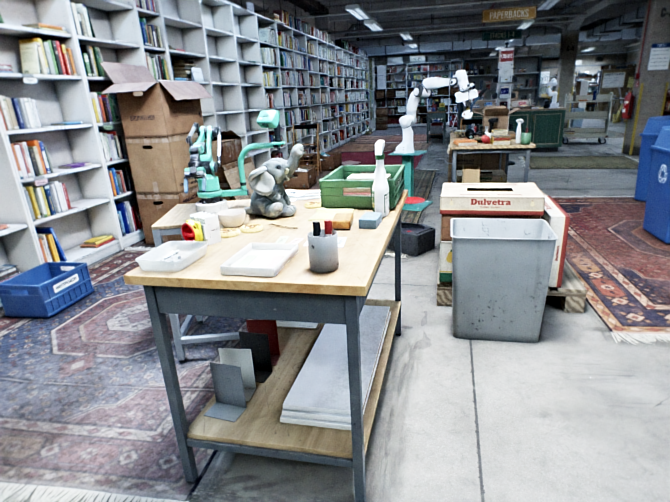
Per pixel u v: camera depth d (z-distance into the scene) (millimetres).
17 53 3214
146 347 2334
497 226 2367
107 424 1780
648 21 7406
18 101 3012
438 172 7126
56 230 3584
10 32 3042
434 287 2911
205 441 1415
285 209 1712
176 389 1364
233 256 1239
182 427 1402
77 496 1455
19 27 2944
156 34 4345
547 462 1510
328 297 1140
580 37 15134
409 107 4656
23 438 1723
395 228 2147
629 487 1403
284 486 1462
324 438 1380
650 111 7697
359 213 1733
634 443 1574
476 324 2242
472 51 22078
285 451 1360
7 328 2605
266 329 1802
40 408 1893
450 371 2027
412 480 1463
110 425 1773
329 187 1777
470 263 2126
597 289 2770
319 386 1541
